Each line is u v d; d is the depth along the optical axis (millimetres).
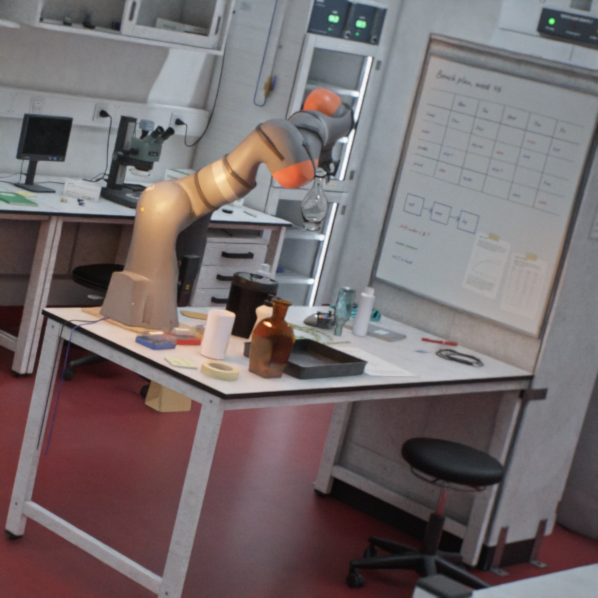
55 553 5183
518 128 5728
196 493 4646
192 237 7140
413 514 6018
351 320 5874
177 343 4990
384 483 6178
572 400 5930
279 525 5900
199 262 7317
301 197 8236
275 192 8086
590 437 6476
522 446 5785
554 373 5779
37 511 5129
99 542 4962
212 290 7774
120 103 7868
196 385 4636
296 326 5600
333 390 4901
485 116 5822
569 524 6591
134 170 7440
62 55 7622
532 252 5696
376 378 5120
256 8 8128
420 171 6022
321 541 5826
